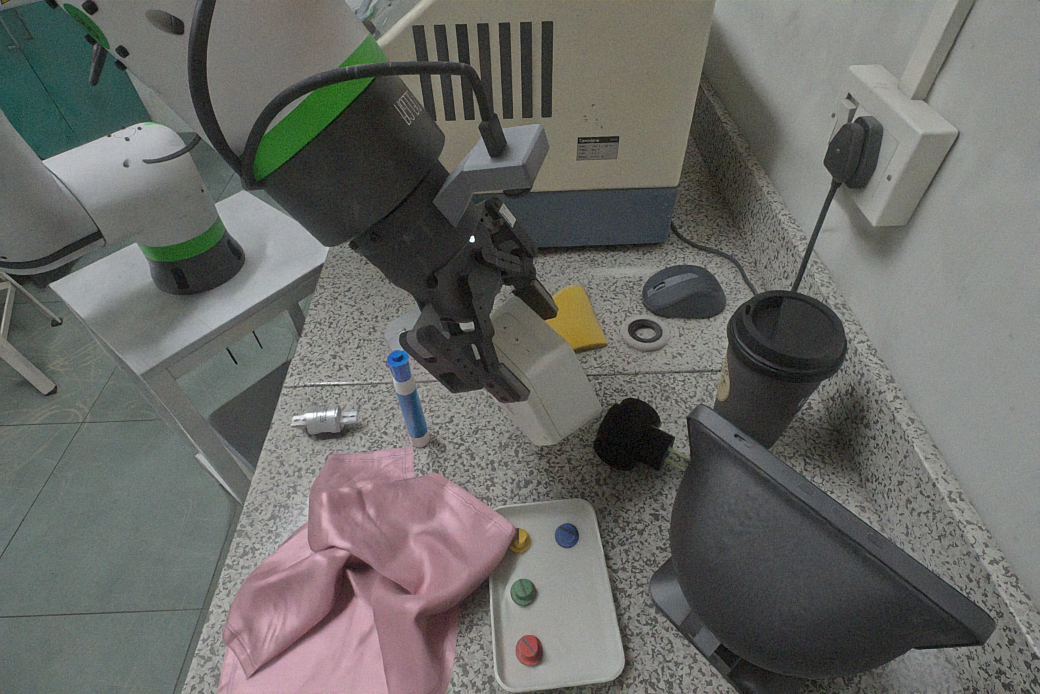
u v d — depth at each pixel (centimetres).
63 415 172.0
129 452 162.4
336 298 74.1
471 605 47.4
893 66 50.8
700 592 36.7
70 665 124.8
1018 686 37.6
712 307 69.4
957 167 43.9
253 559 50.5
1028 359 38.4
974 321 42.8
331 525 48.4
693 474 39.8
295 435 59.5
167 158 82.1
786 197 71.7
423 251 33.2
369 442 58.7
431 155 30.9
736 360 49.3
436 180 32.7
